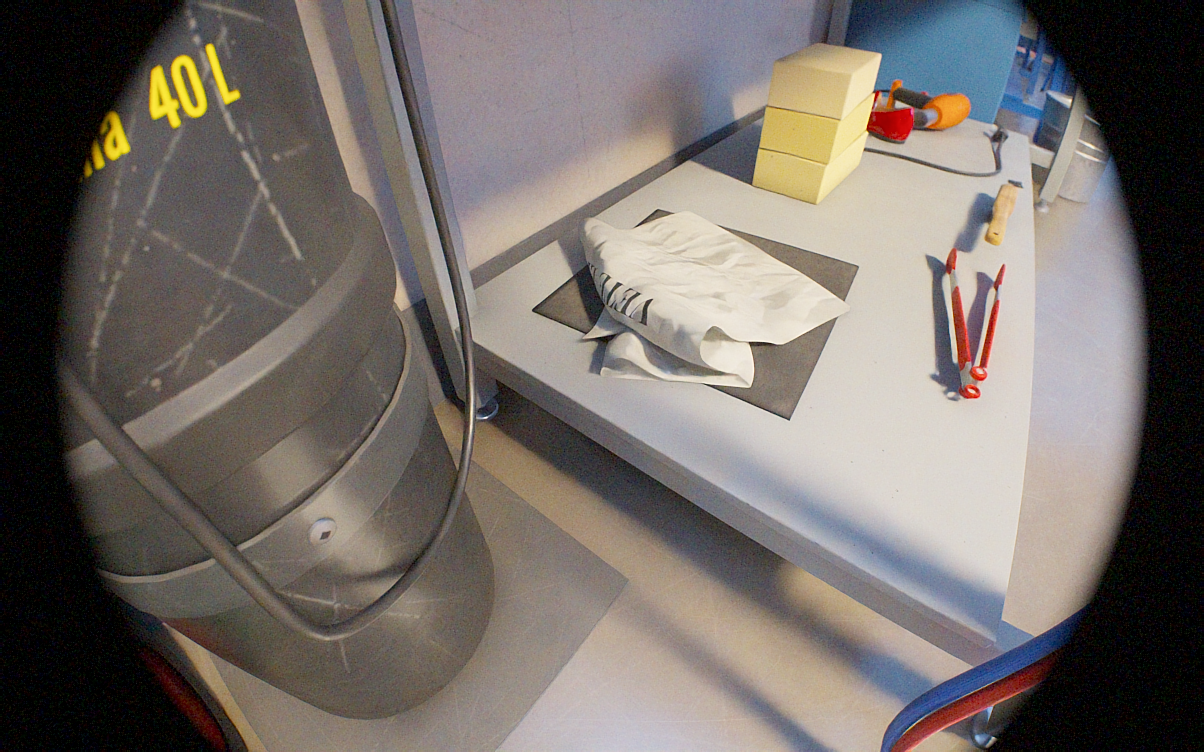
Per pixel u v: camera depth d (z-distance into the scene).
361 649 0.272
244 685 0.387
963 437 0.394
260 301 0.153
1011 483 0.357
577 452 0.595
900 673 0.397
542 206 0.676
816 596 0.457
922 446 0.389
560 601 0.456
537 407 0.652
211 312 0.138
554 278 0.588
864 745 0.356
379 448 0.223
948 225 0.682
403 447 0.245
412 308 0.558
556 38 0.567
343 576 0.231
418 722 0.376
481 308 0.546
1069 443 0.573
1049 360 0.694
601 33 0.623
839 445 0.394
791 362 0.465
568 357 0.482
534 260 0.620
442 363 0.633
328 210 0.181
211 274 0.135
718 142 1.024
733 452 0.392
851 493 0.360
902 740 0.272
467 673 0.407
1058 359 0.695
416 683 0.341
